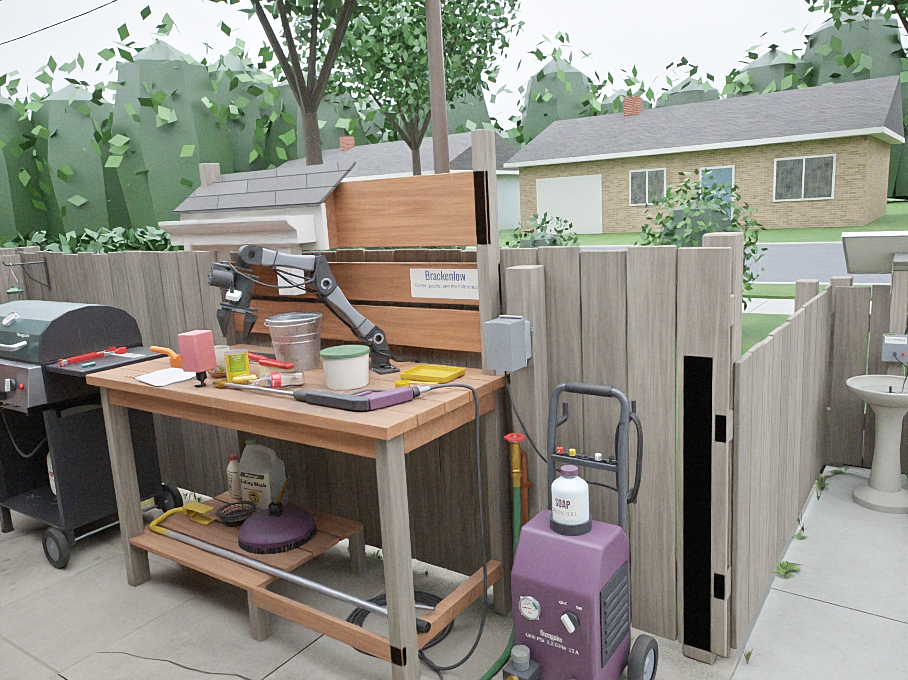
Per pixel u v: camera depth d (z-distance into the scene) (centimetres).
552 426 206.0
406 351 258.2
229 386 227.1
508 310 218.6
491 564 237.2
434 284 239.7
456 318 237.1
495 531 237.7
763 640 222.8
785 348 249.0
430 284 240.7
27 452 339.6
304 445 300.7
